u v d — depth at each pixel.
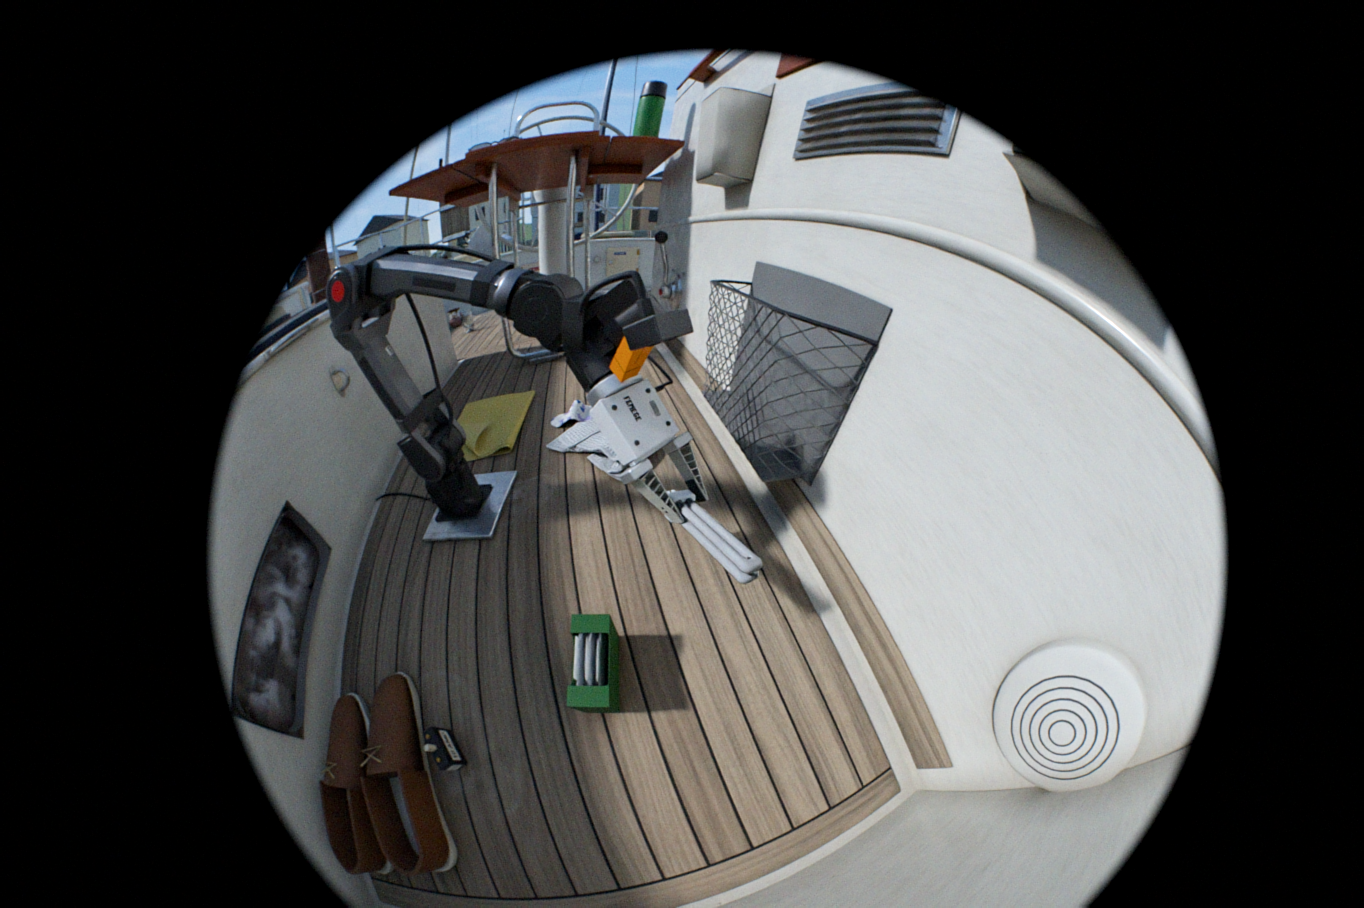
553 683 0.312
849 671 0.381
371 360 0.159
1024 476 0.150
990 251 0.087
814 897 0.165
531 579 0.379
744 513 0.503
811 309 0.294
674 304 0.697
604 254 1.414
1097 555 0.102
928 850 0.156
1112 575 0.090
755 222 0.302
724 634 0.382
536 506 0.450
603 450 0.494
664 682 0.337
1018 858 0.074
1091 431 0.088
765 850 0.237
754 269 0.355
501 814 0.209
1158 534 0.051
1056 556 0.135
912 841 0.185
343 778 0.111
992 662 0.198
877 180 0.119
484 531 0.397
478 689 0.284
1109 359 0.054
